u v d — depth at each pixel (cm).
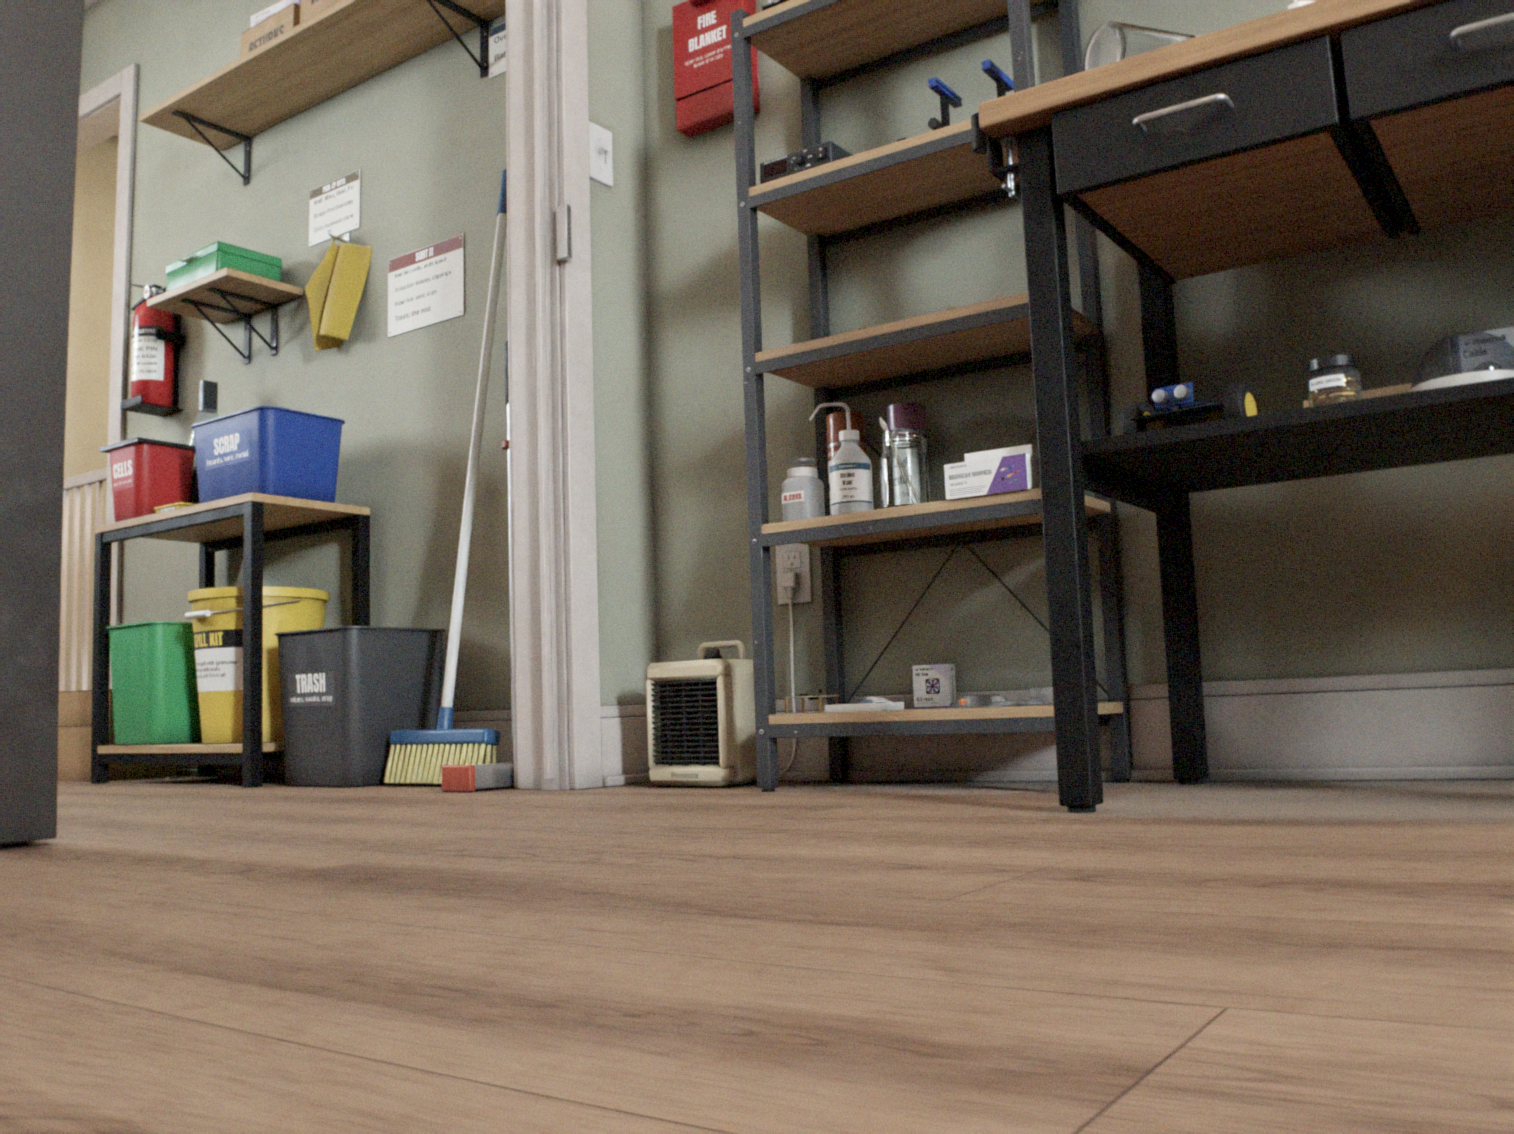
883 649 214.6
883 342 192.1
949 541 209.7
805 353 200.1
